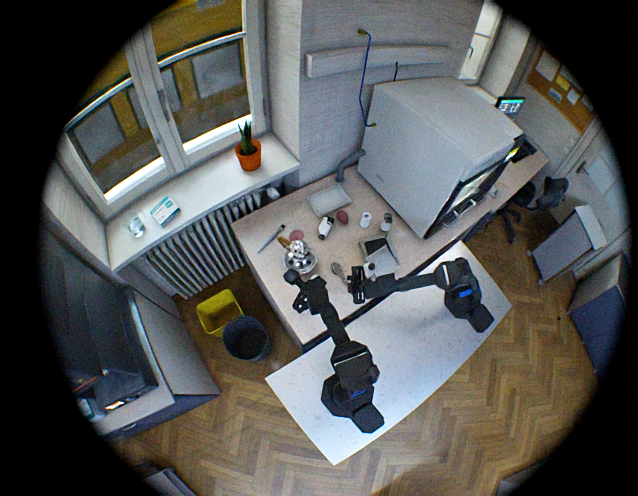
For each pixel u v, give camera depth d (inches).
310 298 32.20
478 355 74.76
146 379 32.98
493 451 58.47
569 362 72.67
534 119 78.97
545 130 76.98
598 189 64.66
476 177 40.13
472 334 44.90
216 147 49.69
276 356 71.41
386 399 39.11
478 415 65.32
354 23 30.06
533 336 78.10
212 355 69.28
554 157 79.76
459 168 36.27
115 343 29.49
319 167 57.57
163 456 50.67
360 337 43.68
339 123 49.42
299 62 32.62
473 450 59.41
